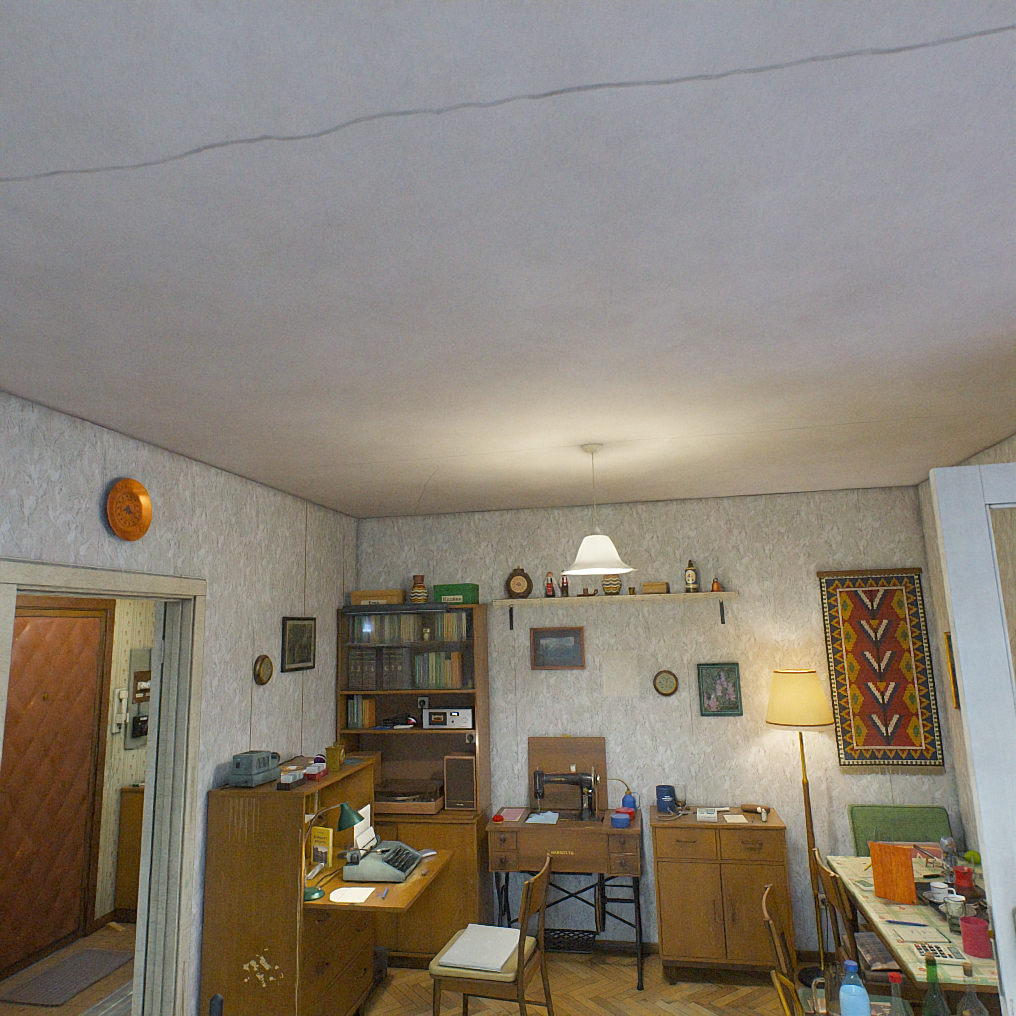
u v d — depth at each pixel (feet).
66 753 14.735
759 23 3.062
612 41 3.135
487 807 14.108
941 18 3.062
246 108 3.475
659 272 5.209
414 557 15.705
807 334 6.408
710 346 6.619
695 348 6.656
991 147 3.911
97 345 6.225
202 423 8.590
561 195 4.249
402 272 5.121
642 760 14.098
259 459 10.453
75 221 4.375
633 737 14.202
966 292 5.662
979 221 4.644
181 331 5.994
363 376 7.166
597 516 15.079
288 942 9.596
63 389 7.281
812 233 4.734
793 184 4.200
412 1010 11.695
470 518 15.608
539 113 3.563
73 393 7.407
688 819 12.838
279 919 9.671
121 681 16.438
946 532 6.519
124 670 16.552
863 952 9.854
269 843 9.872
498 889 13.005
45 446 7.775
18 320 5.698
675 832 12.593
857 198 4.354
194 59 3.170
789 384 7.745
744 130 3.730
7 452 7.303
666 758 14.019
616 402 8.208
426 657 14.562
